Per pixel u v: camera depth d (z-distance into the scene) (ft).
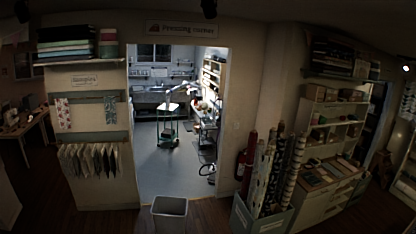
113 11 5.354
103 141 6.151
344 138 7.033
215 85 11.835
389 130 10.306
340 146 8.118
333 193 6.753
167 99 12.933
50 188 8.155
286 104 6.574
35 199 7.161
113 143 6.854
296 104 6.717
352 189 7.574
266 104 7.493
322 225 7.481
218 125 9.210
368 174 7.596
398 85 9.052
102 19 5.335
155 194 9.194
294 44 5.853
